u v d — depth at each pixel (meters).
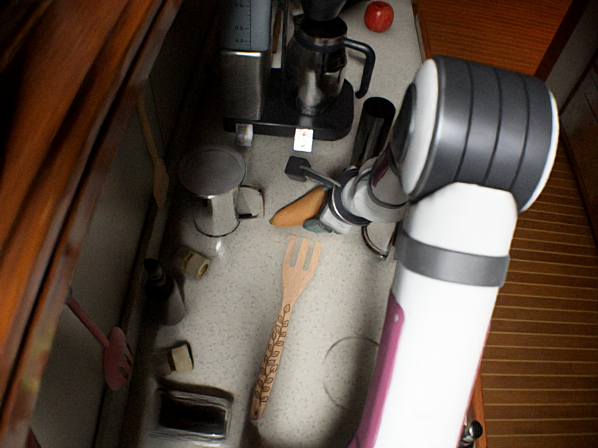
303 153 0.898
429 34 2.777
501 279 0.218
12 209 0.148
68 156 0.145
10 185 0.153
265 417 0.637
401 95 1.027
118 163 0.566
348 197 0.550
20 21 0.108
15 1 0.110
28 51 0.192
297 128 0.890
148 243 0.688
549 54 2.065
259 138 0.906
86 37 0.201
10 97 0.176
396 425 0.232
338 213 0.571
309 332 0.712
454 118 0.192
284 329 0.697
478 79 0.197
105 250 0.551
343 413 0.653
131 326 0.627
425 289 0.218
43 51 0.193
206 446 0.605
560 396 1.646
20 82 0.181
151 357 0.659
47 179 0.138
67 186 0.144
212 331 0.693
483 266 0.210
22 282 0.122
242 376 0.663
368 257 0.794
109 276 0.571
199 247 0.764
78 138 0.150
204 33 0.954
